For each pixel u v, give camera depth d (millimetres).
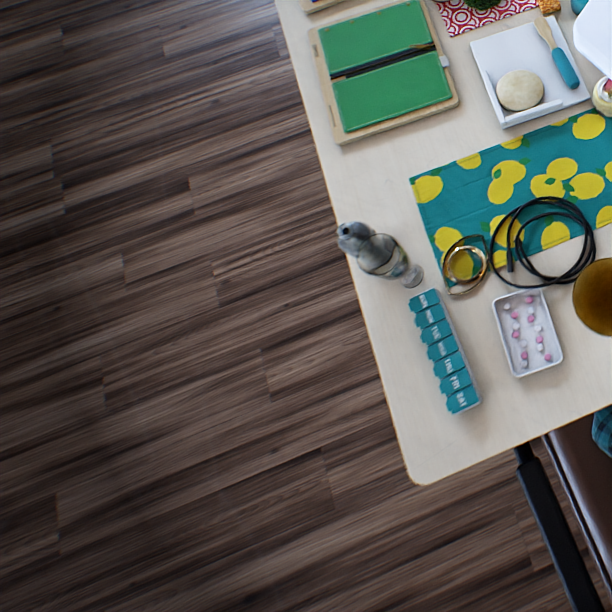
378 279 924
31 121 1926
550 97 1019
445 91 1028
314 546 1438
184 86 1956
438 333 862
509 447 826
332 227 1748
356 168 998
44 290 1708
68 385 1604
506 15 1103
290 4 1134
